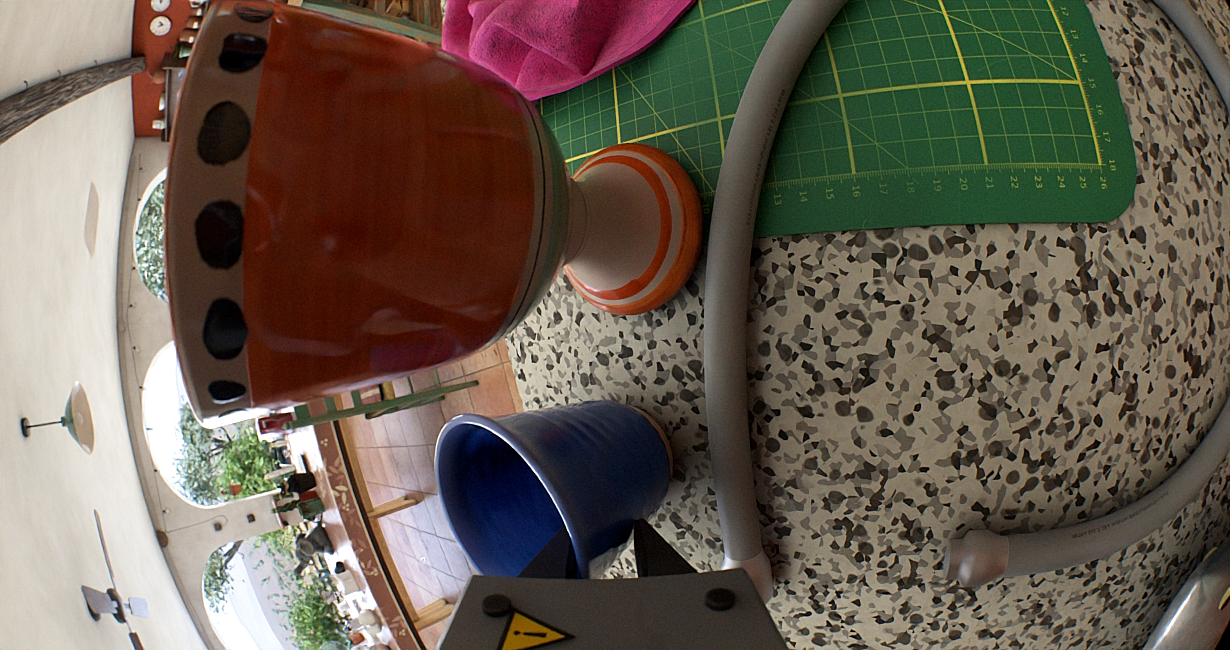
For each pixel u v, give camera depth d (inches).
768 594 5.78
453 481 6.50
